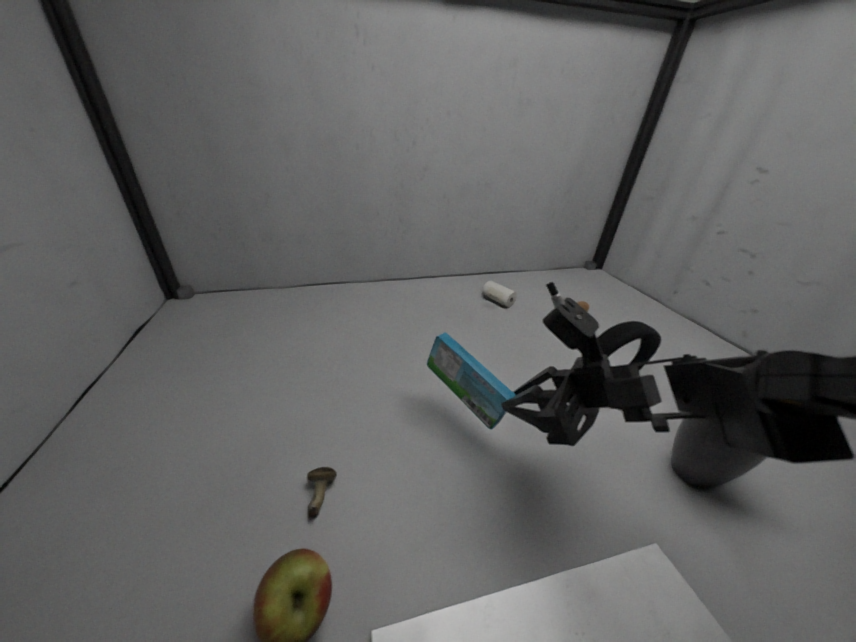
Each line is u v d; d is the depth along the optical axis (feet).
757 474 1.585
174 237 2.633
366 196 2.813
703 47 2.585
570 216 3.420
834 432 0.633
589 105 2.854
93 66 2.003
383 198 2.868
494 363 2.229
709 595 1.164
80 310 1.876
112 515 1.310
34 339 1.593
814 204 2.057
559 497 1.448
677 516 1.397
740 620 1.108
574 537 1.310
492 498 1.432
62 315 1.760
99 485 1.411
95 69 2.019
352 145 2.585
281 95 2.317
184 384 1.943
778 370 0.616
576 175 3.177
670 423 1.838
